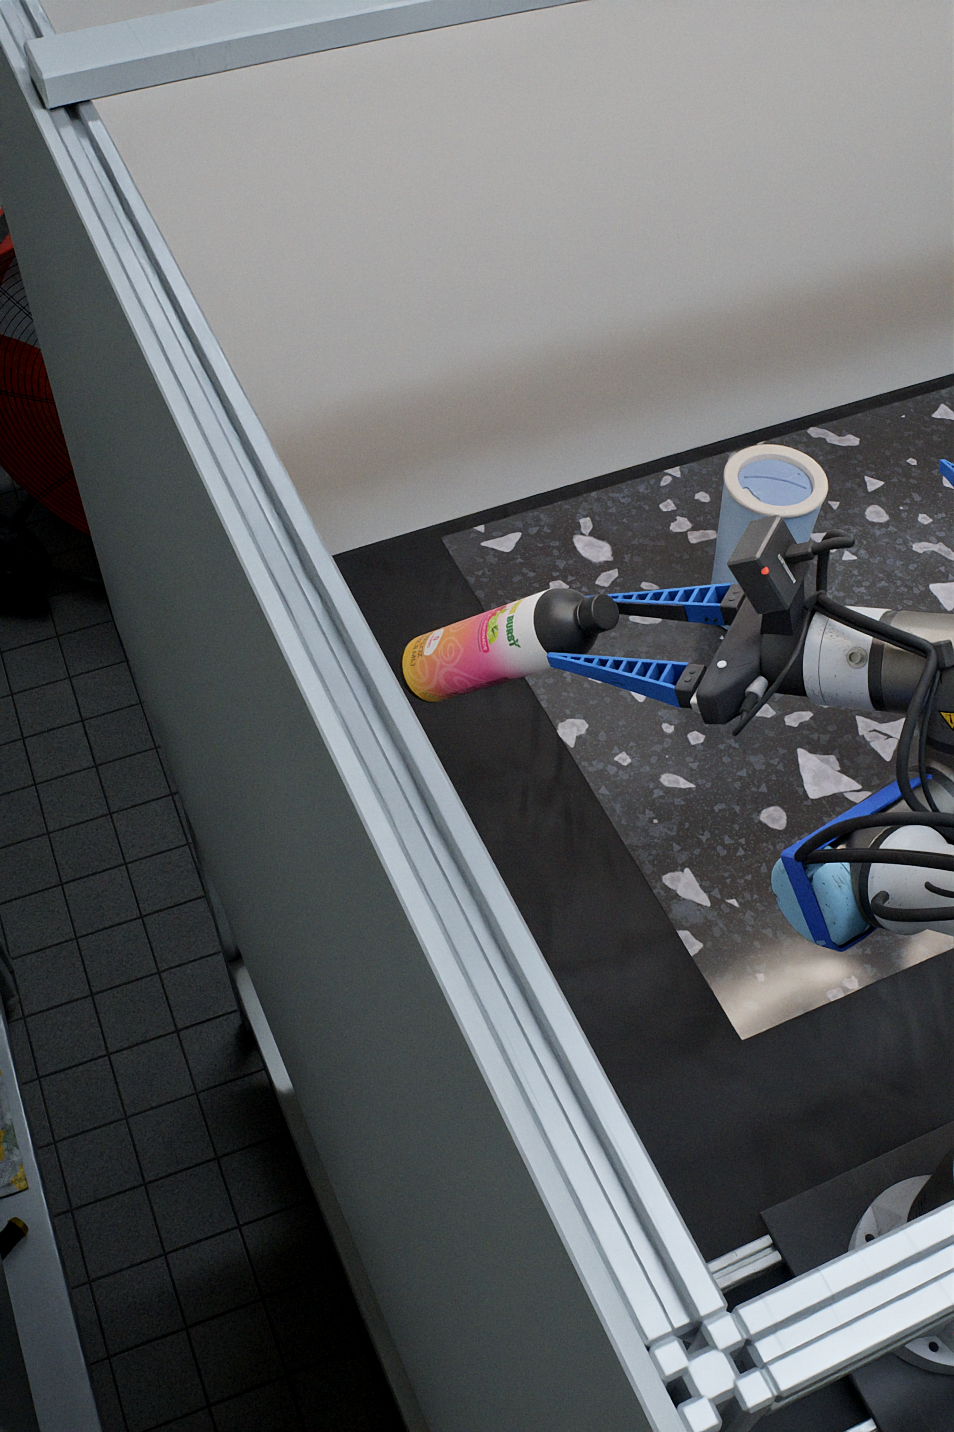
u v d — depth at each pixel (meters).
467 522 1.407
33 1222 1.604
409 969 0.368
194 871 2.134
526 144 1.113
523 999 0.336
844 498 1.433
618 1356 0.282
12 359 2.089
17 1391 1.048
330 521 1.342
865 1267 0.293
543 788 1.209
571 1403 0.353
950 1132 0.993
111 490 0.827
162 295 0.508
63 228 0.610
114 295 0.508
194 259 1.070
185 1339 1.714
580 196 1.173
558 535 1.396
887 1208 0.909
